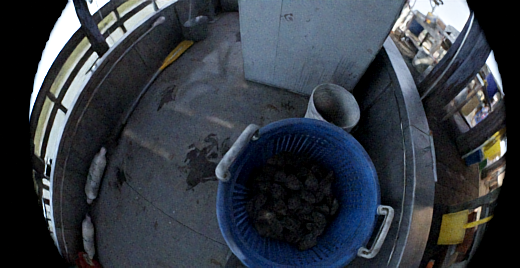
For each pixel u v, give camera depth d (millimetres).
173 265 458
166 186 637
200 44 1126
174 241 522
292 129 419
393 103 464
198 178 671
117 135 701
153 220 550
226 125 796
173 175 665
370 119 638
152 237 507
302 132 440
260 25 563
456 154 789
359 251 246
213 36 1183
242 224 382
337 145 432
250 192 628
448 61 263
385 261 225
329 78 722
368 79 727
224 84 917
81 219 316
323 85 636
